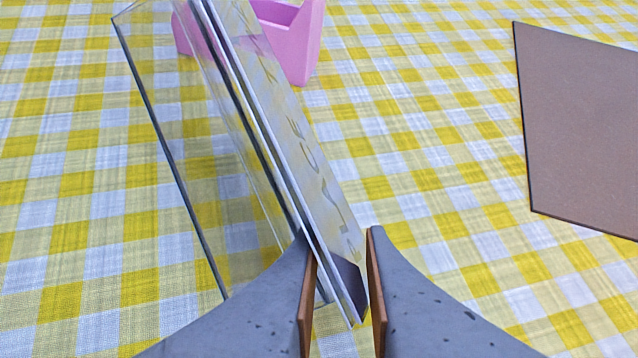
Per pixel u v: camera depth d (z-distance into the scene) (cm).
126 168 21.1
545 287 19.5
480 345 5.9
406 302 7.1
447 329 6.3
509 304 18.7
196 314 16.7
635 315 19.0
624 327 18.6
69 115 23.1
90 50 27.1
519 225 21.7
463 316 6.6
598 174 24.5
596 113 28.6
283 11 26.0
